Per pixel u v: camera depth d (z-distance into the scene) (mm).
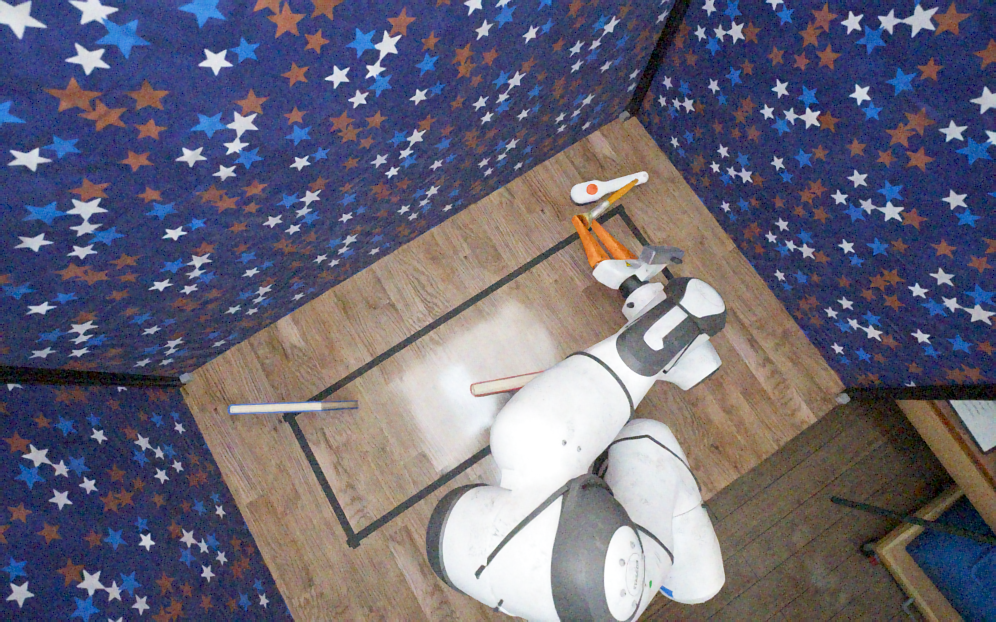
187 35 411
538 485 413
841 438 1683
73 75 388
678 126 1035
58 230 512
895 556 1494
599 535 354
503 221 1103
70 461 687
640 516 540
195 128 498
